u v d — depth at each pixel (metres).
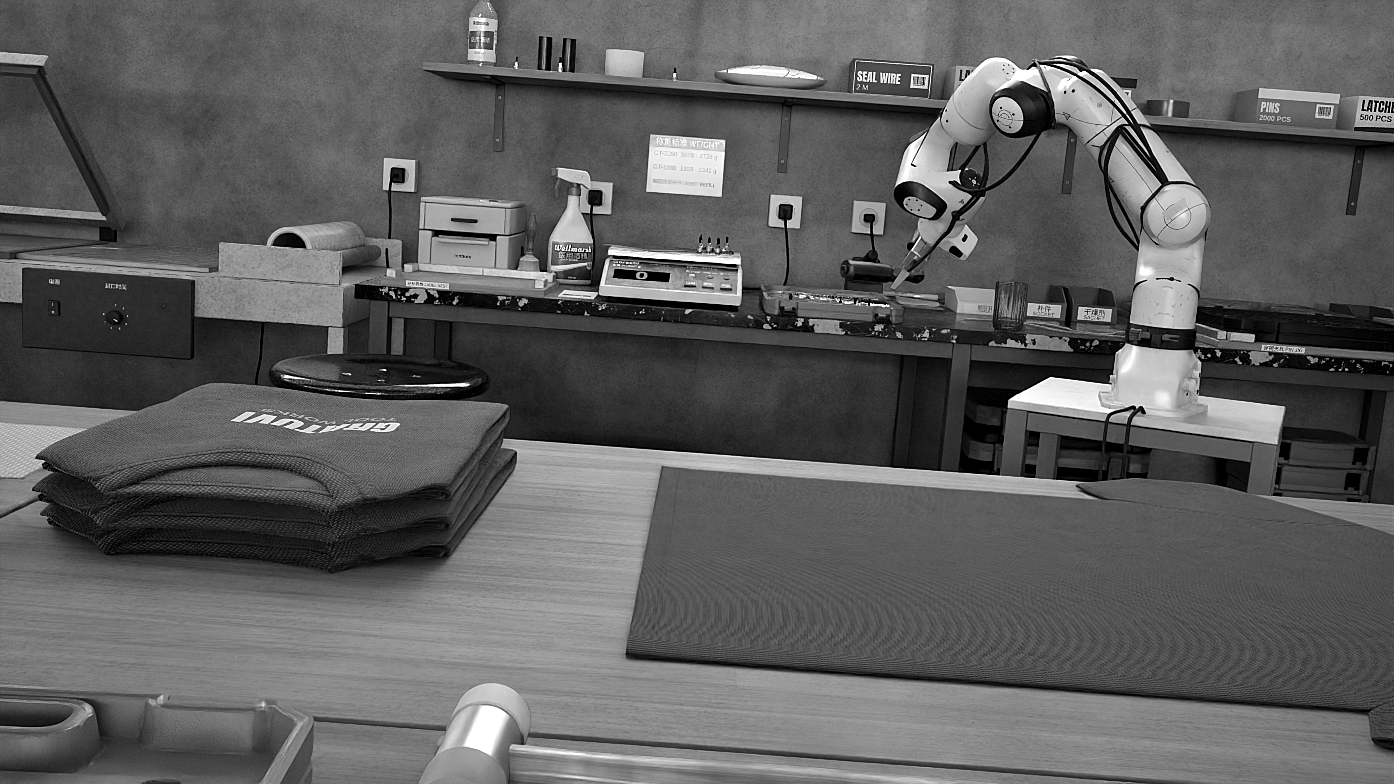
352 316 2.930
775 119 3.534
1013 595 0.910
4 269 2.848
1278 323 2.831
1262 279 3.584
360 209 3.585
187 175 3.576
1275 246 3.570
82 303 2.837
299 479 0.913
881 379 3.639
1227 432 2.182
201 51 3.525
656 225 3.582
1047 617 0.867
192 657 0.705
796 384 3.644
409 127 3.549
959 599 0.892
